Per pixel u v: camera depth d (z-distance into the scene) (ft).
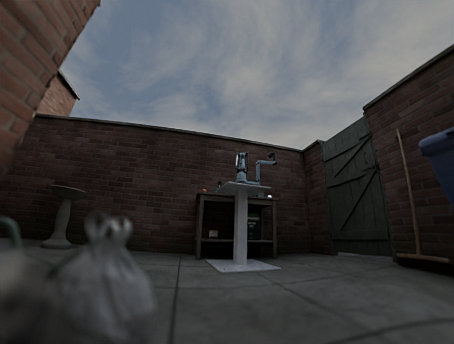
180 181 7.953
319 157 8.753
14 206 5.828
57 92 16.894
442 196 3.660
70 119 7.340
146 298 1.207
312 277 3.635
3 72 1.836
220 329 1.575
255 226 7.303
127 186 7.296
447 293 2.275
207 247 7.417
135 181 7.450
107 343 0.935
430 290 2.338
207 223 7.720
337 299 2.255
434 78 3.978
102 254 1.279
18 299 0.456
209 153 8.704
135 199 7.246
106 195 6.961
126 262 1.305
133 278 1.217
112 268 1.203
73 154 7.028
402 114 4.711
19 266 0.532
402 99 4.714
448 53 3.800
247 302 2.323
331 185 7.680
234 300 2.393
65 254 4.069
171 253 6.923
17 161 6.285
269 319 1.796
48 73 2.381
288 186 9.298
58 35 2.443
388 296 2.153
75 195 5.236
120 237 1.396
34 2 2.103
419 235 4.013
